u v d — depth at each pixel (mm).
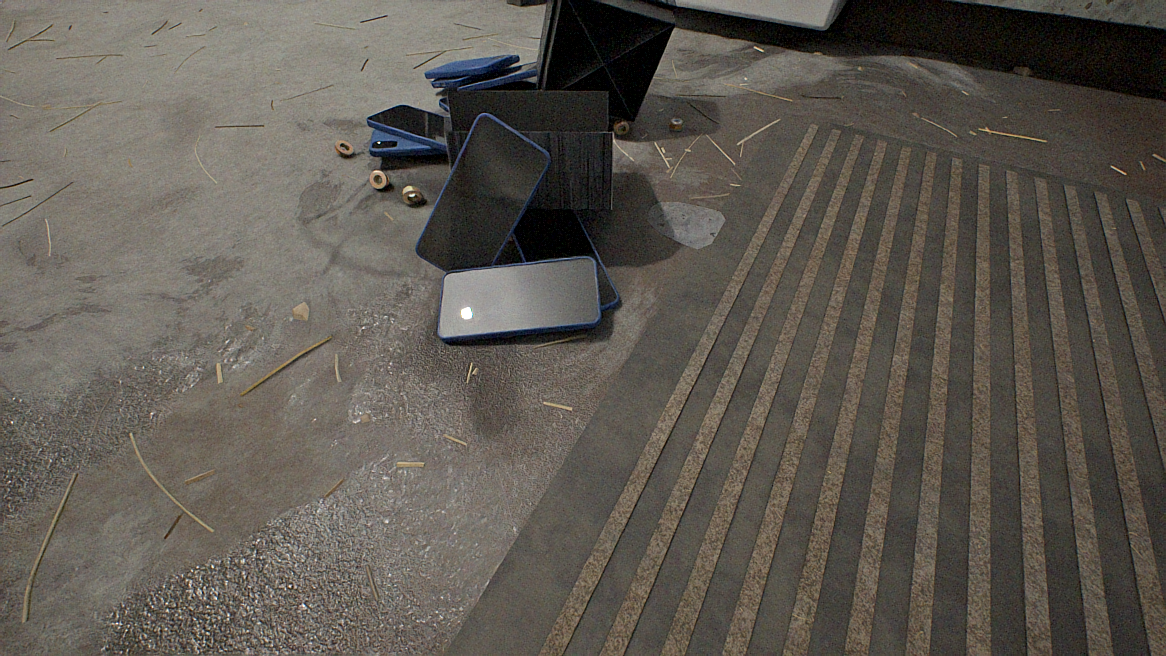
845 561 273
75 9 970
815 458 315
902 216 488
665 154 581
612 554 276
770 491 300
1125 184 533
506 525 292
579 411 345
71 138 615
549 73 616
